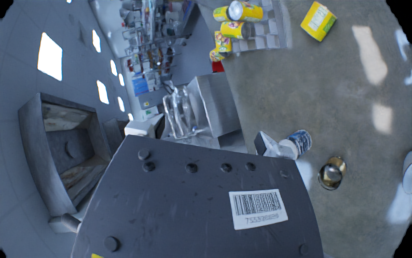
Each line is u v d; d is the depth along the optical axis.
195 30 2.437
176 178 0.062
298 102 0.430
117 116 4.318
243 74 0.669
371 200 0.163
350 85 0.217
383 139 0.136
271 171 0.073
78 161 1.224
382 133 0.139
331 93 0.291
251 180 0.067
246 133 0.830
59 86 1.176
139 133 0.087
